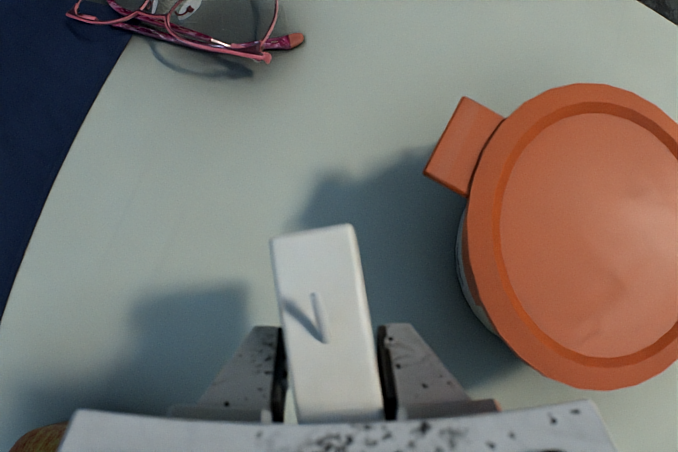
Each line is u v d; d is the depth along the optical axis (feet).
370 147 0.708
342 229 0.340
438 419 0.231
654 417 0.611
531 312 0.443
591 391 0.629
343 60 0.733
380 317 0.671
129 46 0.768
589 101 0.462
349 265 0.336
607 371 0.420
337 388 0.323
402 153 0.704
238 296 0.689
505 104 0.704
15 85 0.778
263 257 0.695
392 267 0.680
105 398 0.679
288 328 0.332
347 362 0.326
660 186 0.450
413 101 0.715
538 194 0.459
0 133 0.764
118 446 0.211
